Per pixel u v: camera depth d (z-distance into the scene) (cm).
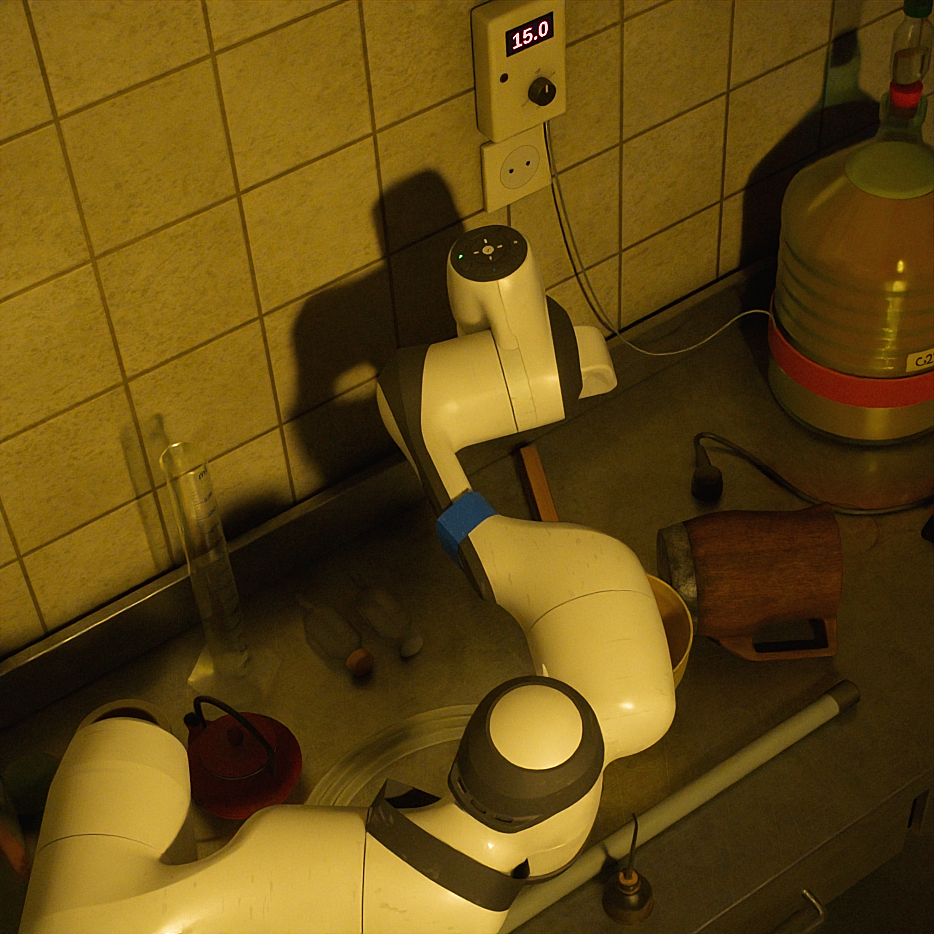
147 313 166.9
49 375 164.4
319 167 168.8
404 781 177.5
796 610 181.3
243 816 172.8
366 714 183.5
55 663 183.4
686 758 177.4
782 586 179.4
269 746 169.4
